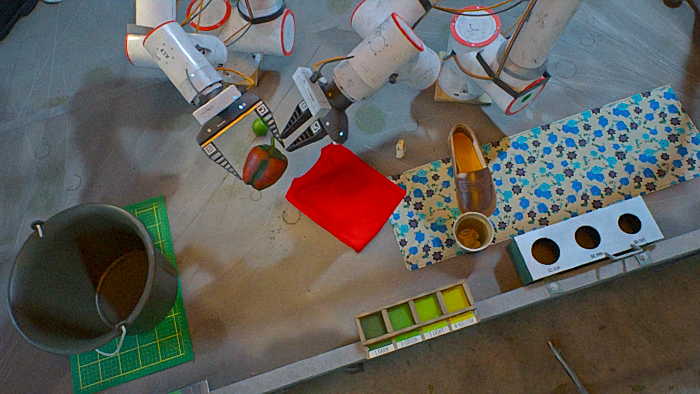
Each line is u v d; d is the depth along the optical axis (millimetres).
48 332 1046
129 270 1284
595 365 1767
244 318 1226
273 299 1234
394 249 1246
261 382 1106
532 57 1051
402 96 1385
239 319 1226
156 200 1349
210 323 1230
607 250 1096
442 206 1269
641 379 1740
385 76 822
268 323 1216
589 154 1278
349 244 1254
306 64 1448
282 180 1336
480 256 1220
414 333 1096
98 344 996
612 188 1243
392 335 1083
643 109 1303
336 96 854
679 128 1277
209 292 1255
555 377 1767
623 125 1294
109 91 1481
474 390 1777
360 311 1205
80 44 1549
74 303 1194
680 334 1775
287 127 934
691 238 1120
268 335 1207
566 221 1125
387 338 1099
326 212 1284
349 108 1388
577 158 1277
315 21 1495
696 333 1771
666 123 1285
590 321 1816
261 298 1238
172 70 918
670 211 1213
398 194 1274
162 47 908
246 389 1104
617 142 1281
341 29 1477
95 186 1383
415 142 1336
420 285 1211
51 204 1378
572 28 1403
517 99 1134
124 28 1553
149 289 1023
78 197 1377
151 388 1193
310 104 819
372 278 1228
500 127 1327
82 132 1444
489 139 1318
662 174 1243
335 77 850
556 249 1172
